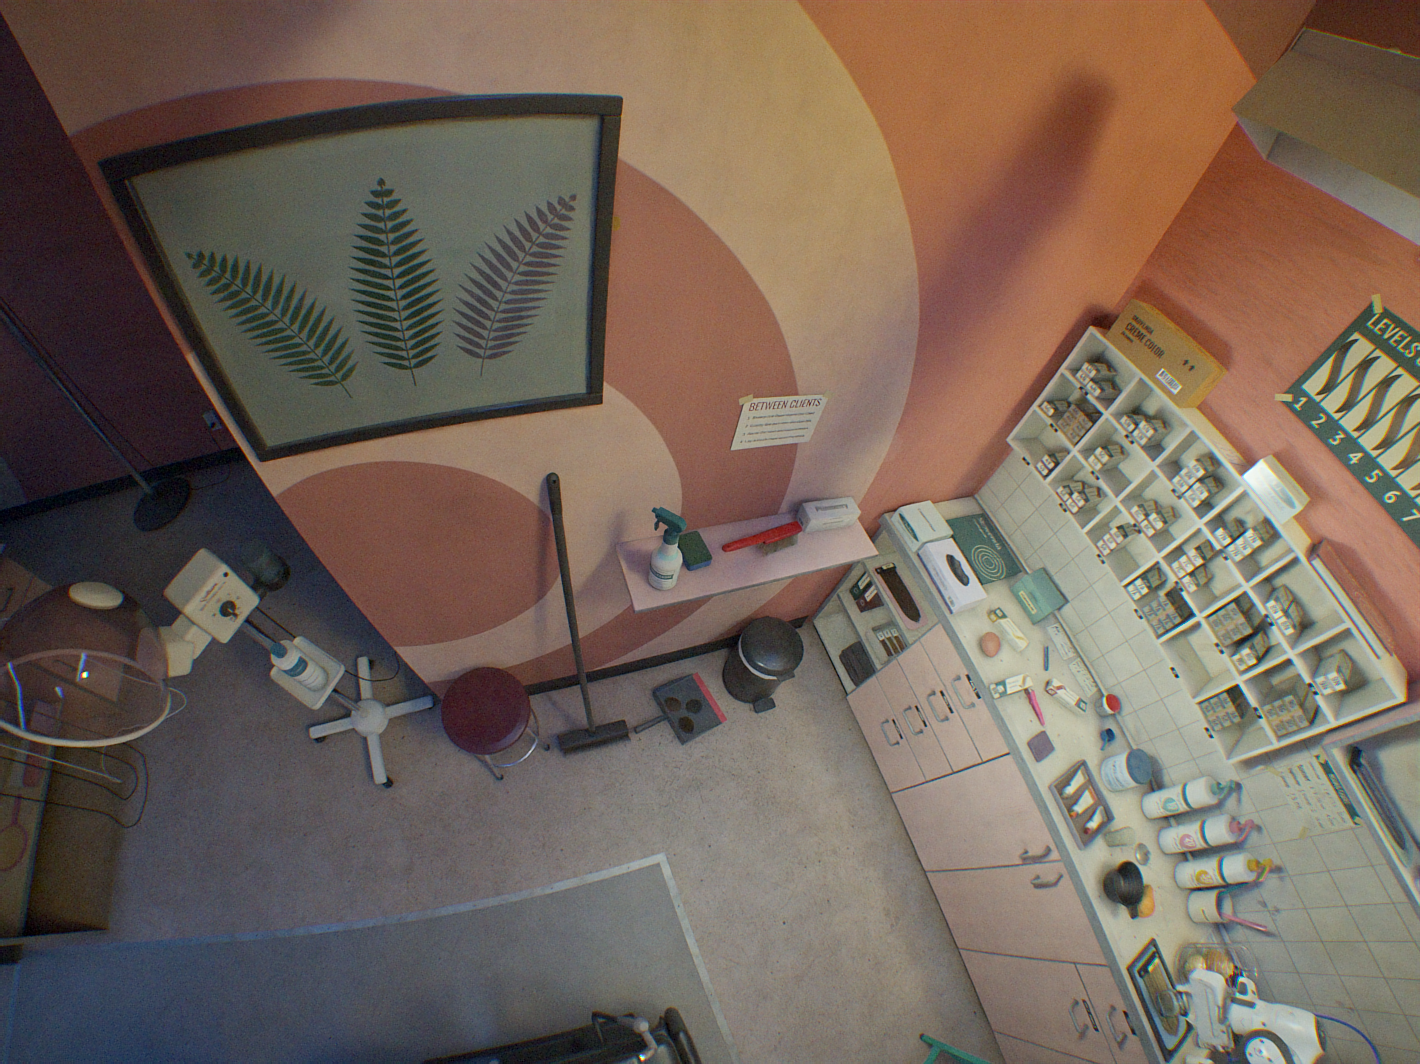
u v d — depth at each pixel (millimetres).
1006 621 1373
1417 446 466
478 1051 1088
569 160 502
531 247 582
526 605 1354
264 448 636
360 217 458
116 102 232
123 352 1504
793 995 1373
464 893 1421
